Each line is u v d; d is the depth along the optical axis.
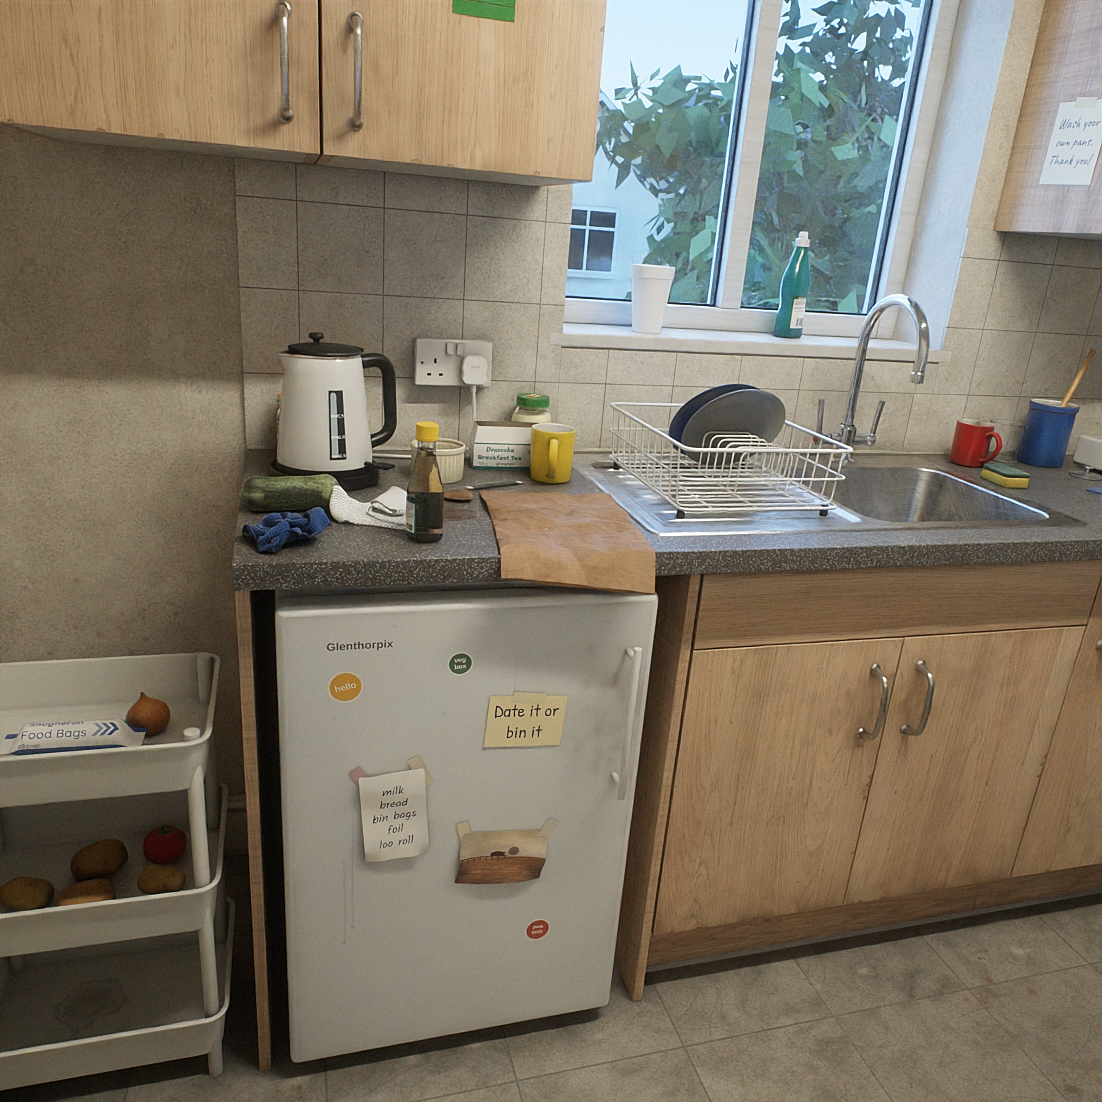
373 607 1.212
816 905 1.712
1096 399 2.202
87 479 1.621
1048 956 1.858
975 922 1.938
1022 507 1.716
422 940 1.431
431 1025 1.499
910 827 1.710
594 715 1.373
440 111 1.293
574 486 1.596
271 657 1.839
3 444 1.563
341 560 1.166
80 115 1.174
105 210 1.484
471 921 1.446
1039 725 1.713
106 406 1.588
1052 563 1.576
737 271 2.012
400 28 1.243
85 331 1.538
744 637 1.442
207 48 1.188
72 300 1.516
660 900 1.592
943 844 1.754
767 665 1.475
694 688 1.449
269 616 1.808
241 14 1.186
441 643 1.257
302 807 1.285
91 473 1.620
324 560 1.161
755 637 1.448
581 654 1.328
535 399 1.714
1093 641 1.674
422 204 1.611
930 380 2.046
